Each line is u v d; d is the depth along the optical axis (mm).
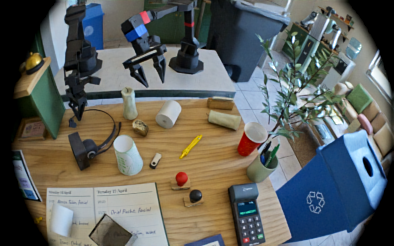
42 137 424
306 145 1742
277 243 394
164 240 356
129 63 495
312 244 1008
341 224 536
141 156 506
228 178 516
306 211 815
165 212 415
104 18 2135
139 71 524
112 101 1615
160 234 364
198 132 609
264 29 1601
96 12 1541
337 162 639
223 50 1824
